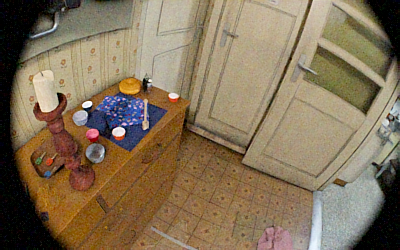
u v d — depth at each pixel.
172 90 1.334
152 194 0.768
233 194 1.337
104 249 0.436
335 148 1.171
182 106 0.677
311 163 1.335
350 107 0.965
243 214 1.195
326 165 1.278
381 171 1.671
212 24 1.257
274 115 1.261
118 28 0.557
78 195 0.298
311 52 0.932
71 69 0.457
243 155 1.723
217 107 1.661
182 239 0.950
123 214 0.477
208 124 1.789
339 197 1.429
